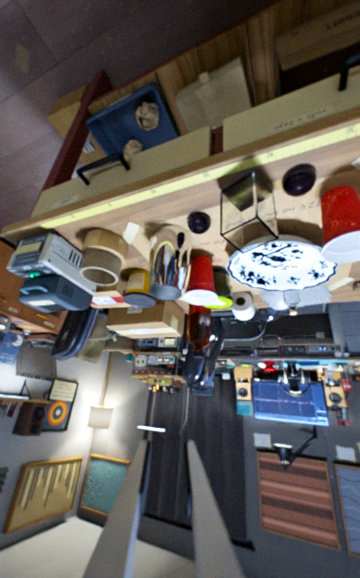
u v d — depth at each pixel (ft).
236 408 8.566
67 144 2.528
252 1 2.570
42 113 3.789
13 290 6.537
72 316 4.405
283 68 1.773
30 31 2.946
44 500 8.050
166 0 2.621
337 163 1.189
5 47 3.105
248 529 7.161
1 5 2.771
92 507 9.052
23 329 7.602
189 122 2.600
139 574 6.440
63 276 1.897
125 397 10.657
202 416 8.980
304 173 1.194
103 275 1.978
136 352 9.239
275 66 2.161
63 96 3.513
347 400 7.512
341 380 7.020
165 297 1.755
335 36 1.792
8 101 3.679
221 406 8.777
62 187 1.986
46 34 2.959
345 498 6.494
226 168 1.268
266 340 9.266
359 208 1.189
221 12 2.662
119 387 10.996
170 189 1.423
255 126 1.317
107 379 10.754
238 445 8.096
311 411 7.065
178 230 1.686
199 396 8.612
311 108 1.200
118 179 1.672
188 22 2.754
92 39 2.960
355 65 2.232
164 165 1.514
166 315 2.656
